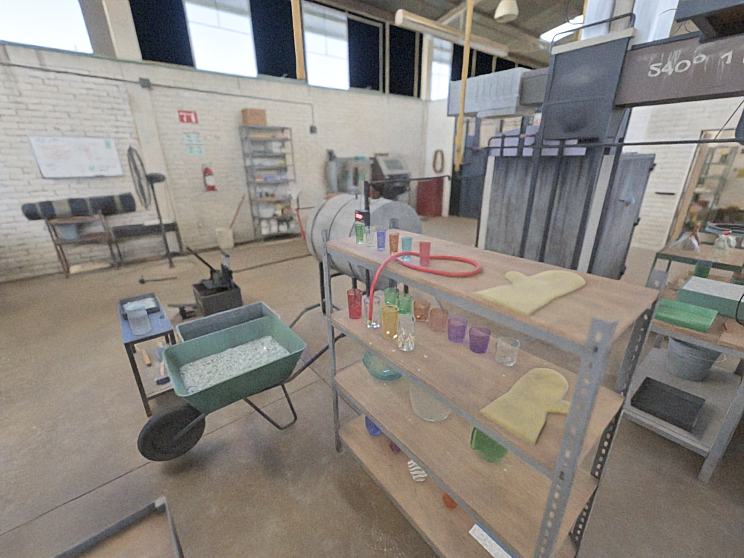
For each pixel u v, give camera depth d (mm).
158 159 5695
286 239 7206
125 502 1769
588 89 2531
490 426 1014
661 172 5789
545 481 1260
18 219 4884
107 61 5028
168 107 5640
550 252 3591
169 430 1933
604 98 2468
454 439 1444
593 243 3135
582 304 900
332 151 7480
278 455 2022
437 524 1491
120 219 5626
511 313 866
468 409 1074
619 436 2135
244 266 5477
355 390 1749
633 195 3506
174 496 1793
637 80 2335
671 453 2017
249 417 2317
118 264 5653
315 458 1999
